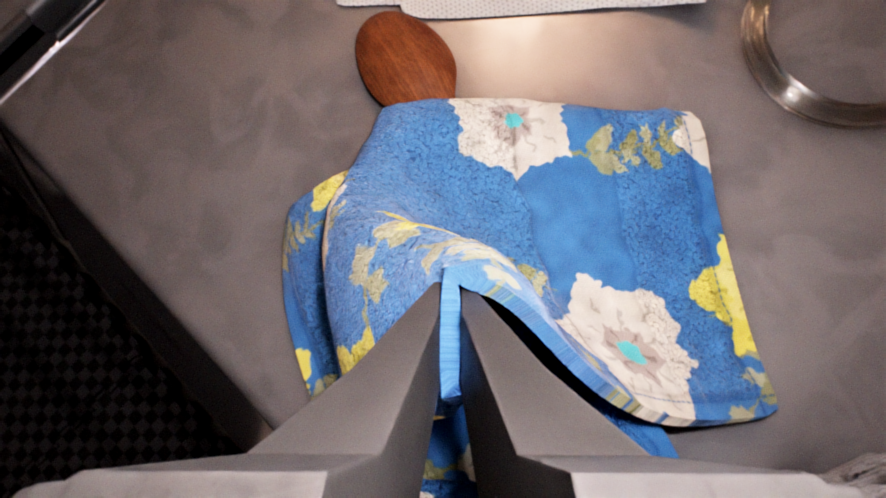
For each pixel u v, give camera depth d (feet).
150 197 0.841
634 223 0.712
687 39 0.794
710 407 0.637
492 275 0.394
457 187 0.684
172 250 0.819
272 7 0.883
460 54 0.830
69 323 4.240
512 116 0.708
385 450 0.240
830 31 0.773
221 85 0.866
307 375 0.745
